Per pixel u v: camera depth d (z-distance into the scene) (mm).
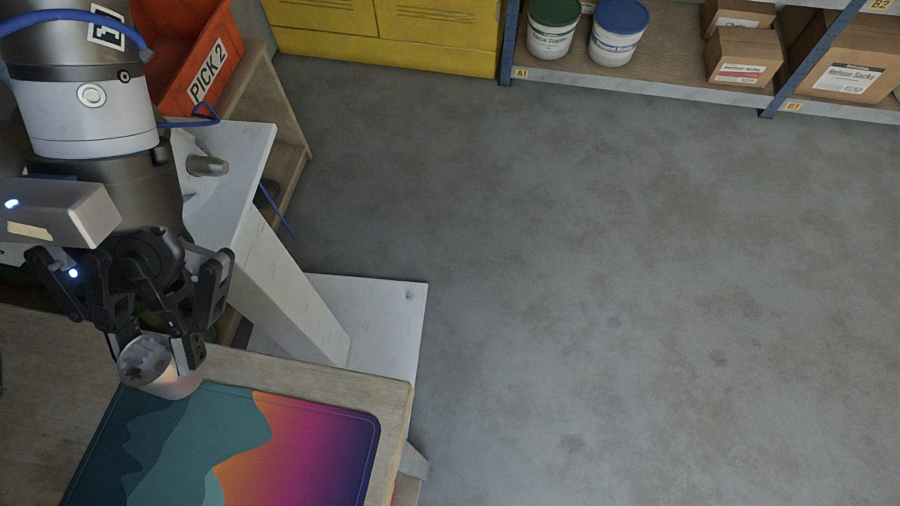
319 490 420
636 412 1301
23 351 486
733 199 1611
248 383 467
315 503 416
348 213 1612
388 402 457
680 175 1660
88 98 254
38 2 231
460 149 1730
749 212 1587
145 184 283
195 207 588
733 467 1235
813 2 1382
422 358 1380
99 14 247
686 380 1338
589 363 1365
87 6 242
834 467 1231
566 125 1773
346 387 464
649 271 1494
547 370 1358
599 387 1333
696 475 1228
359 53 1903
